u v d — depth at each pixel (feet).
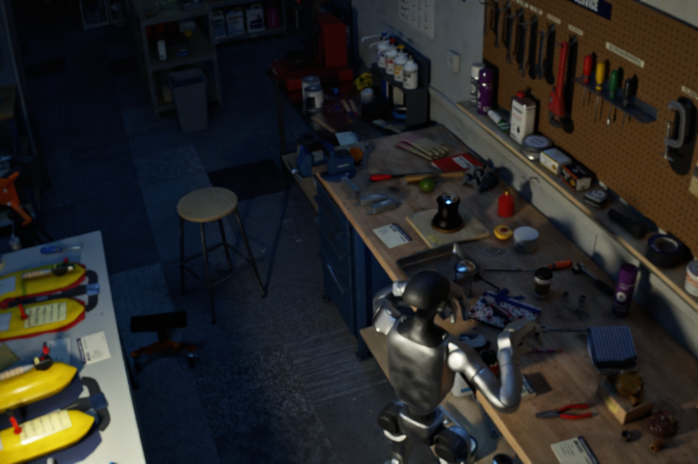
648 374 7.593
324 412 11.287
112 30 27.909
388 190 10.929
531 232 9.528
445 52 11.959
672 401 7.239
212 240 15.293
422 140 11.999
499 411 7.296
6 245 15.404
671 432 6.801
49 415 6.888
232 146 18.811
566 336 8.171
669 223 7.671
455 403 10.473
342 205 10.665
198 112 19.384
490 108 10.499
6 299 8.988
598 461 6.678
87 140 19.574
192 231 15.601
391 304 7.818
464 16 11.042
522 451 6.856
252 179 17.350
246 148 18.684
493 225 10.077
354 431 10.949
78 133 19.993
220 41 25.015
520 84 9.908
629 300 8.229
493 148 11.244
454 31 11.476
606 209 8.395
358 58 15.912
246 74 22.941
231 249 15.001
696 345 7.740
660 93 7.302
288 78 14.530
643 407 7.009
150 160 18.382
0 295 9.002
